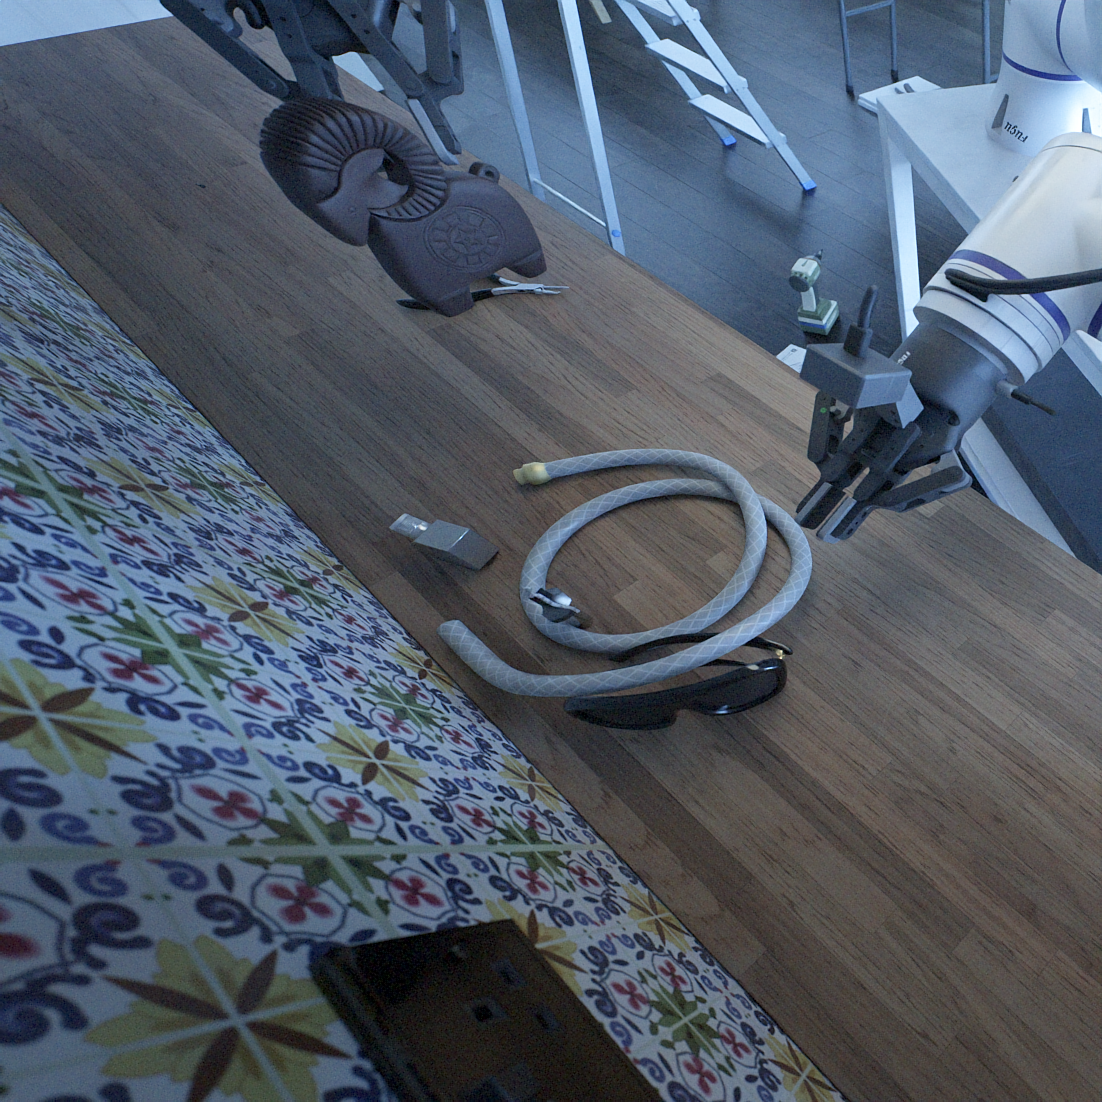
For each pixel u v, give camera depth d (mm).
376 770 287
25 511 261
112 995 140
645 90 2610
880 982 379
